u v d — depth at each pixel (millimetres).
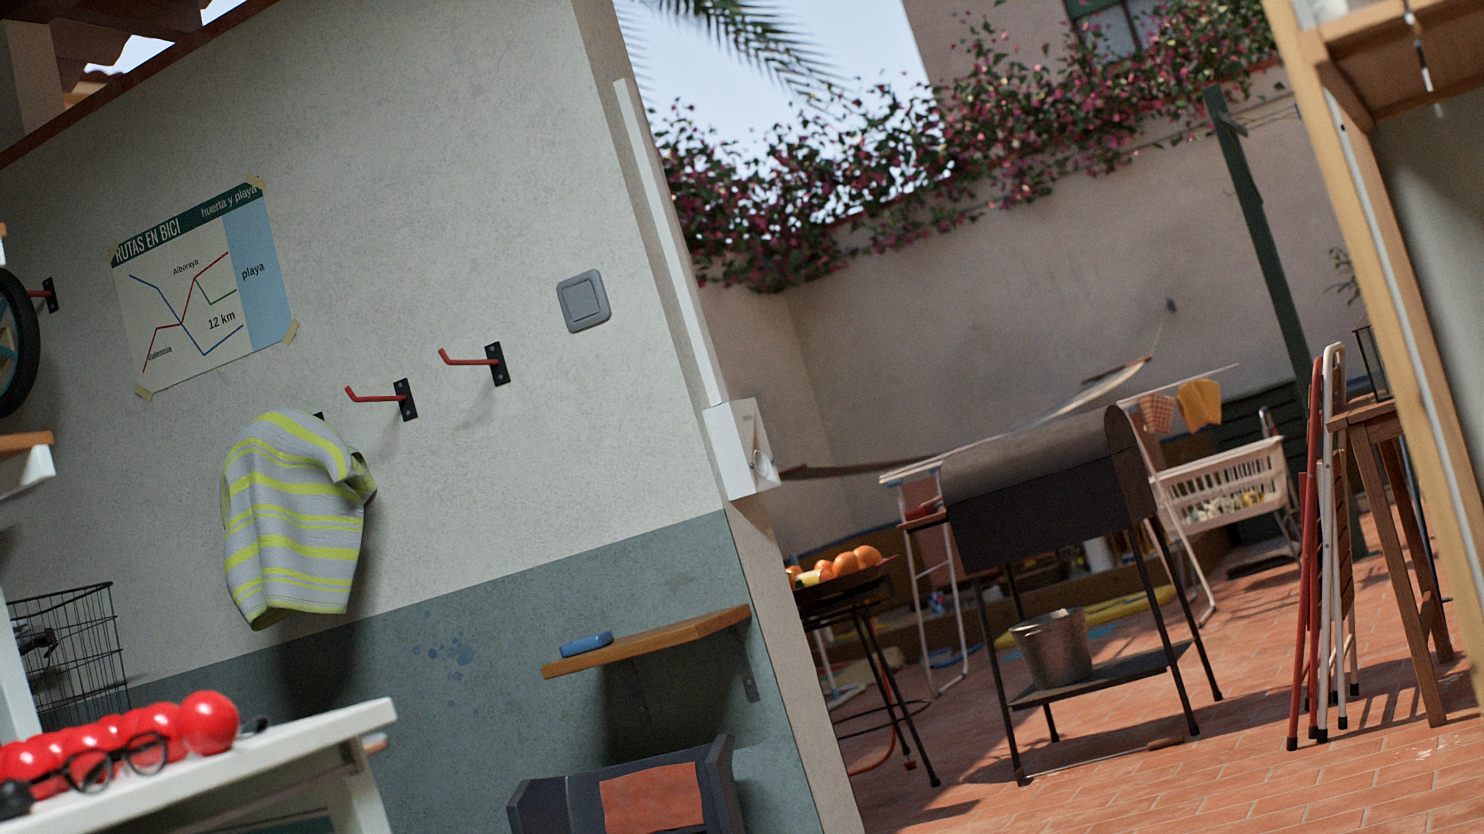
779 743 2609
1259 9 11264
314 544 2795
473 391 2805
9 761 1591
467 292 2799
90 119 3157
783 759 2608
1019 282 9571
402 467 2876
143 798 1463
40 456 1991
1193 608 6951
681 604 2666
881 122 9911
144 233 3103
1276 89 8831
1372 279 1444
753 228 9806
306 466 2793
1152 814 3732
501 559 2802
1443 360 2109
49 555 3277
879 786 5212
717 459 2653
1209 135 9038
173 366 3088
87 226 3174
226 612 3072
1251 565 7414
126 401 3151
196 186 3043
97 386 3184
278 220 2962
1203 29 8762
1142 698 5262
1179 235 9171
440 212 2813
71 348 3211
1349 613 4153
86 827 1390
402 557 2888
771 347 9783
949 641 8182
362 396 2904
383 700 1815
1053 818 4023
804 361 10148
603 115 2673
